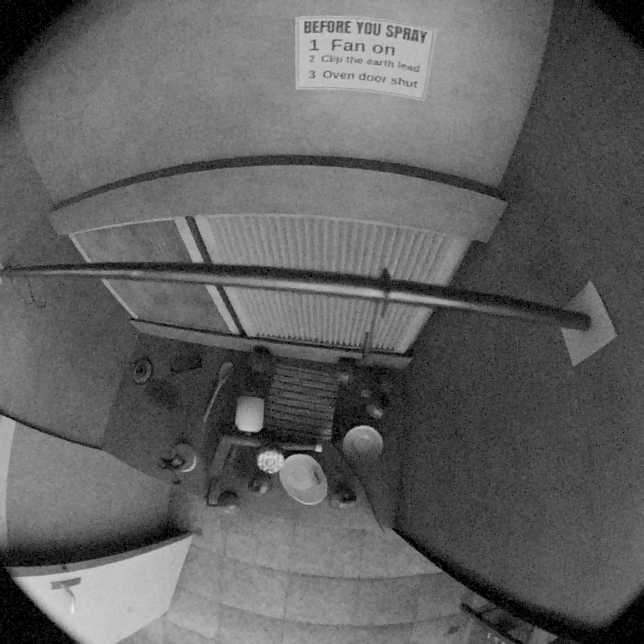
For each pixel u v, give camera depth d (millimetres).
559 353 186
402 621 675
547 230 207
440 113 235
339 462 649
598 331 133
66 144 216
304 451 663
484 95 193
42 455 338
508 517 185
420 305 154
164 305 675
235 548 962
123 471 754
